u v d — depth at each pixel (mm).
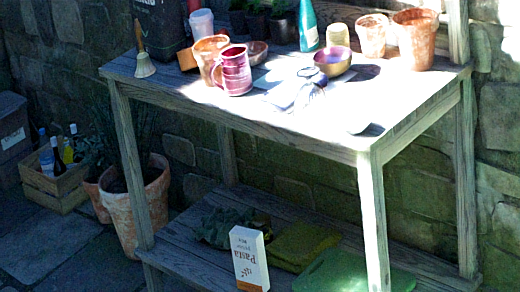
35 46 4602
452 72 2599
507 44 2572
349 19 2915
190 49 2862
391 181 3133
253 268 3022
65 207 4300
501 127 2698
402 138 2479
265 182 3620
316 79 2615
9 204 4518
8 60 4897
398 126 2397
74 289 3769
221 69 2753
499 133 2712
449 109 2817
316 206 3478
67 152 4434
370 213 2438
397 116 2418
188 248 3367
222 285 3139
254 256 2995
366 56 2766
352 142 2354
